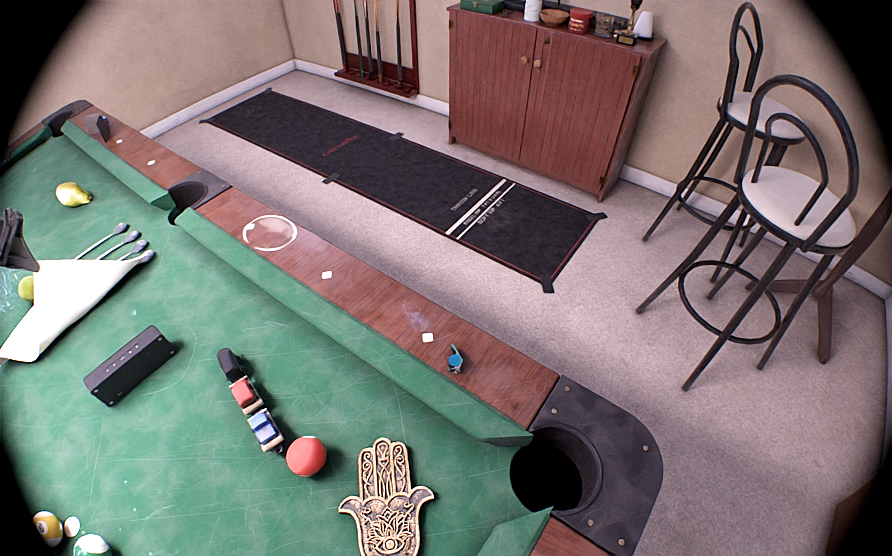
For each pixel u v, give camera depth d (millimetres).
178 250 890
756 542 1145
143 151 1101
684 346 1625
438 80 2720
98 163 1154
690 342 1637
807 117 1595
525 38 1857
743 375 1533
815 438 1351
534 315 1729
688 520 1205
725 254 1737
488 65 2069
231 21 2818
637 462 551
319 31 3049
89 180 1094
